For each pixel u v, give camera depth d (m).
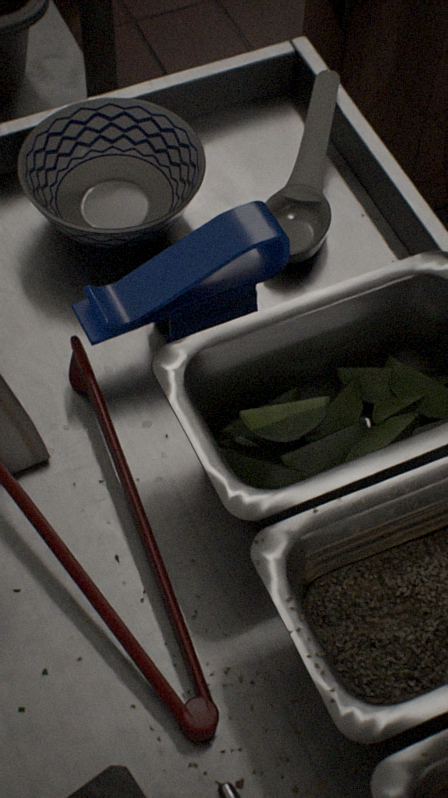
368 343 0.664
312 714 0.577
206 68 0.776
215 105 0.795
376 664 0.557
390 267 0.644
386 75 1.587
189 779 0.558
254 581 0.614
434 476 0.574
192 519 0.632
